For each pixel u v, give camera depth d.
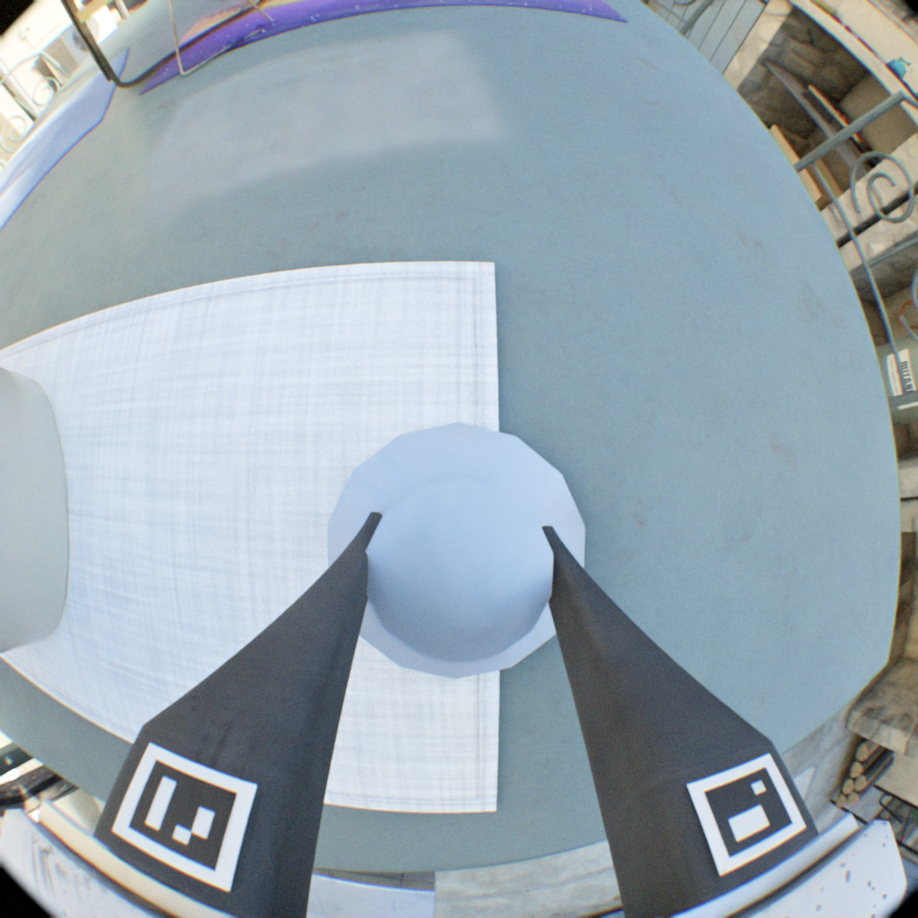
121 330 0.123
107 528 0.115
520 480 0.123
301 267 0.133
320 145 0.140
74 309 0.126
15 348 0.118
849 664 0.128
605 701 0.057
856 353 0.146
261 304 0.127
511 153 0.143
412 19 0.158
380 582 0.090
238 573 0.117
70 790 0.244
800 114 0.878
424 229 0.137
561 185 0.143
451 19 0.159
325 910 0.175
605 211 0.142
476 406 0.127
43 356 0.119
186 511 0.118
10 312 0.122
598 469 0.131
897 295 0.894
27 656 0.100
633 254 0.141
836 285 0.151
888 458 0.142
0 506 0.070
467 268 0.132
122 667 0.108
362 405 0.126
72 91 0.152
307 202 0.136
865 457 0.140
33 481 0.092
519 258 0.137
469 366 0.129
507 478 0.123
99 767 0.099
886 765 0.619
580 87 0.153
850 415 0.141
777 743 0.122
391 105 0.145
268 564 0.119
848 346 0.146
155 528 0.117
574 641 0.076
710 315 0.140
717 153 0.154
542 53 0.157
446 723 0.116
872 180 0.252
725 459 0.134
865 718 0.733
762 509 0.133
